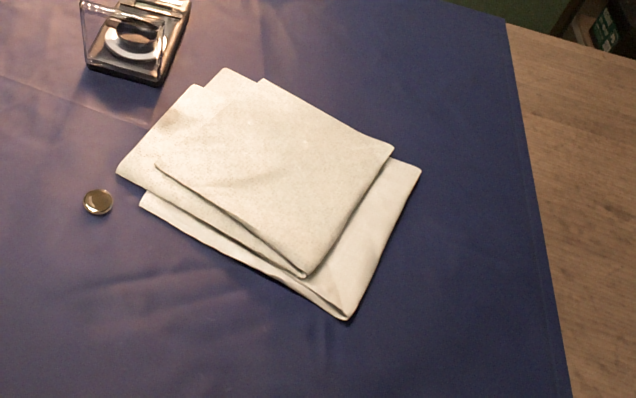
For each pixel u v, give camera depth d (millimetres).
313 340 346
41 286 351
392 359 343
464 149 488
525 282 396
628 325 381
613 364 359
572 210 452
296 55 560
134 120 467
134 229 389
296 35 585
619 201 466
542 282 397
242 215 390
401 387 332
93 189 406
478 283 390
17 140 436
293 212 405
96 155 434
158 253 378
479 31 634
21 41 525
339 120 497
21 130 444
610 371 355
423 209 433
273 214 401
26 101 468
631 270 415
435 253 405
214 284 366
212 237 388
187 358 329
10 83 481
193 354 331
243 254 380
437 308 372
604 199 465
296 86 524
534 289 392
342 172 437
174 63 528
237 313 353
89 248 374
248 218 389
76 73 501
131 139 451
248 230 390
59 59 512
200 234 389
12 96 470
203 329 343
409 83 548
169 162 428
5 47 515
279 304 361
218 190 410
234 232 386
